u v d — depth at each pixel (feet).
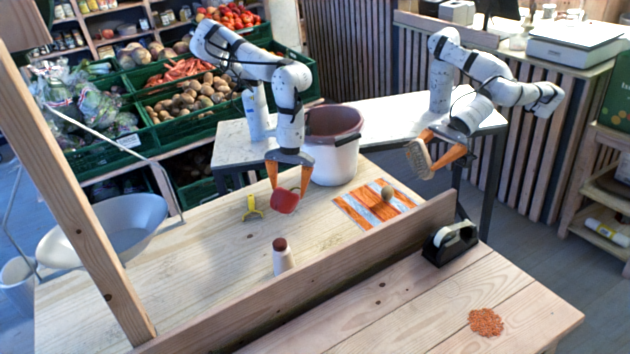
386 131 5.546
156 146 7.552
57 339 3.401
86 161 7.694
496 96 4.018
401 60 8.976
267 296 3.167
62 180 2.111
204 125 7.862
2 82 1.808
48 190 2.100
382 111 6.016
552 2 13.044
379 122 5.765
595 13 12.112
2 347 6.616
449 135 3.894
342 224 4.118
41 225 9.085
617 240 6.400
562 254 6.834
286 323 3.269
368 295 3.395
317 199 4.484
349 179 4.654
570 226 6.866
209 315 2.971
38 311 3.664
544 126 6.558
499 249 7.065
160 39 14.214
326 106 4.760
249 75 5.193
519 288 3.289
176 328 2.915
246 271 3.759
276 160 3.779
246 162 5.344
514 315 3.105
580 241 7.013
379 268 3.814
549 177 6.904
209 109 7.727
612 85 5.527
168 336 2.870
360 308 3.303
